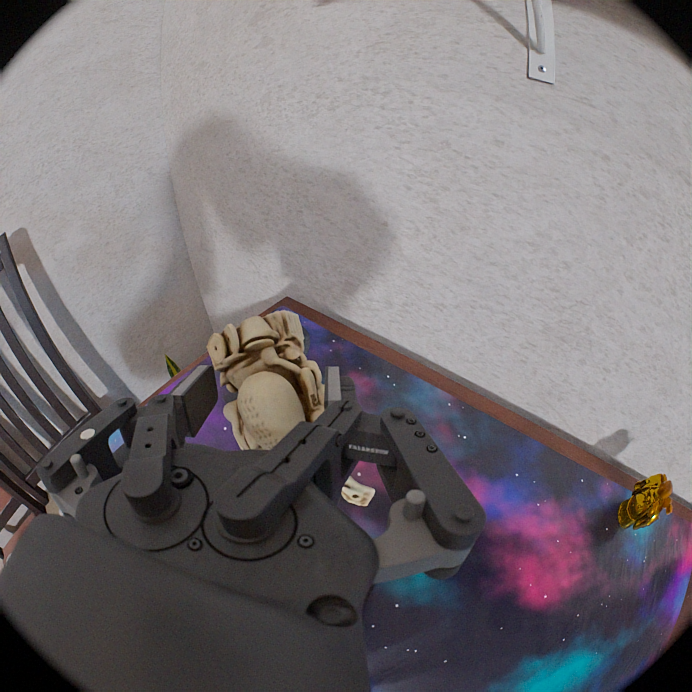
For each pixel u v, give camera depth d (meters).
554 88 0.125
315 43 0.210
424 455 0.078
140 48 0.262
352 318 0.470
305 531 0.054
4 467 0.263
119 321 0.654
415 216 0.302
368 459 0.102
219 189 0.492
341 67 0.223
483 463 0.281
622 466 0.261
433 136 0.231
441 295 0.342
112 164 0.432
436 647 0.138
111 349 0.657
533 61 0.116
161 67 0.350
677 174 0.083
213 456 0.075
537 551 0.196
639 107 0.075
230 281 0.674
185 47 0.283
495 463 0.279
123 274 0.612
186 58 0.304
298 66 0.244
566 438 0.319
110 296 0.600
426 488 0.066
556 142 0.160
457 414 0.329
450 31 0.137
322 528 0.055
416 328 0.398
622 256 0.173
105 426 0.076
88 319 0.559
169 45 0.290
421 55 0.173
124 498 0.051
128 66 0.280
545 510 0.229
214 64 0.293
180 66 0.326
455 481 0.067
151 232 0.633
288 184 0.384
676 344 0.155
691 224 0.095
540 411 0.331
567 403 0.295
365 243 0.368
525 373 0.320
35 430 0.441
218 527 0.050
